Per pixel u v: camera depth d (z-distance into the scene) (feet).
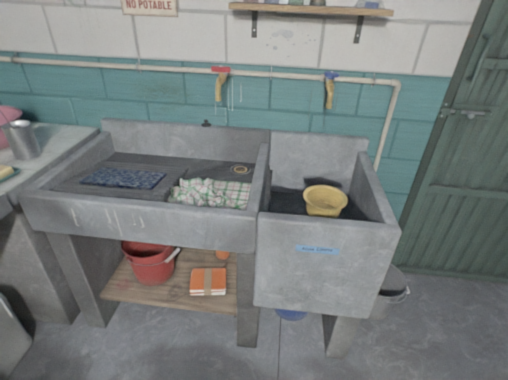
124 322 5.137
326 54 4.174
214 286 4.771
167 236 3.534
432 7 3.751
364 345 4.931
